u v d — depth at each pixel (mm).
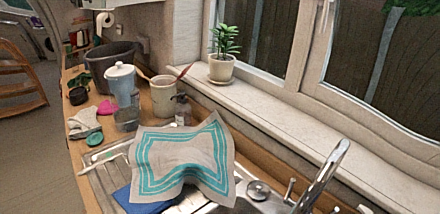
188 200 570
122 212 490
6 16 3613
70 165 1536
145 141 759
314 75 648
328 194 524
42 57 4201
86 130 701
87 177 556
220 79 810
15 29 3419
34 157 1508
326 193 527
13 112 1937
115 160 657
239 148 755
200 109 863
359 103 566
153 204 520
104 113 856
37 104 2143
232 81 868
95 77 931
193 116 925
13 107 2026
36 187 1265
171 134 817
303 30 605
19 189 1245
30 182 1295
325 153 532
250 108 696
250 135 710
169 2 807
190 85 900
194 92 881
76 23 1988
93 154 648
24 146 1608
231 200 587
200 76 881
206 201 578
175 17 829
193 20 903
